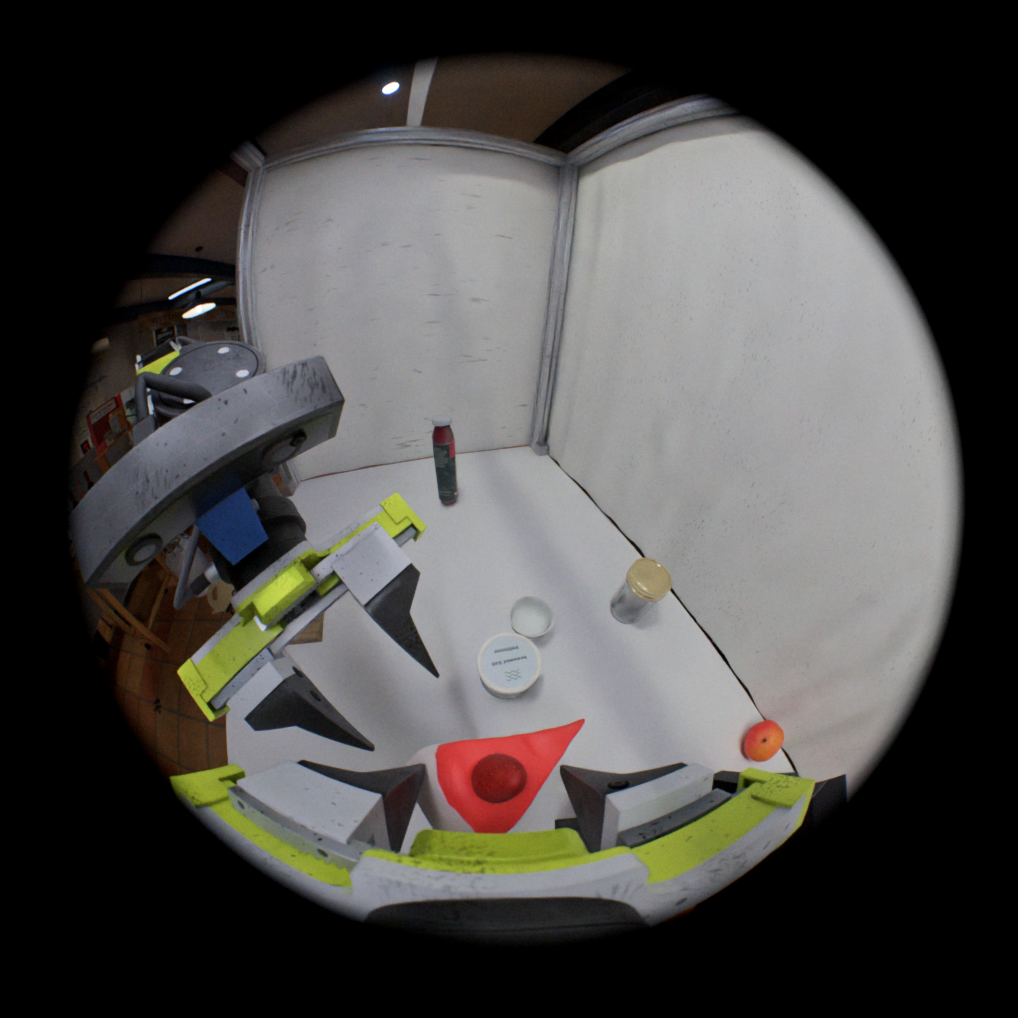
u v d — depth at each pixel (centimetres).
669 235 23.8
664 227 23.6
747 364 23.2
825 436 15.1
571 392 66.6
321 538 46.9
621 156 18.2
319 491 59.6
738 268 17.6
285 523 10.3
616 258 37.0
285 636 8.6
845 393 10.9
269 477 11.2
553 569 47.6
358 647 31.0
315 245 27.9
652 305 34.4
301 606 10.4
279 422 5.7
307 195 16.7
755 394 23.8
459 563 46.9
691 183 13.3
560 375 68.7
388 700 25.8
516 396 76.4
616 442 54.1
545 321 61.7
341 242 30.8
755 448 26.0
